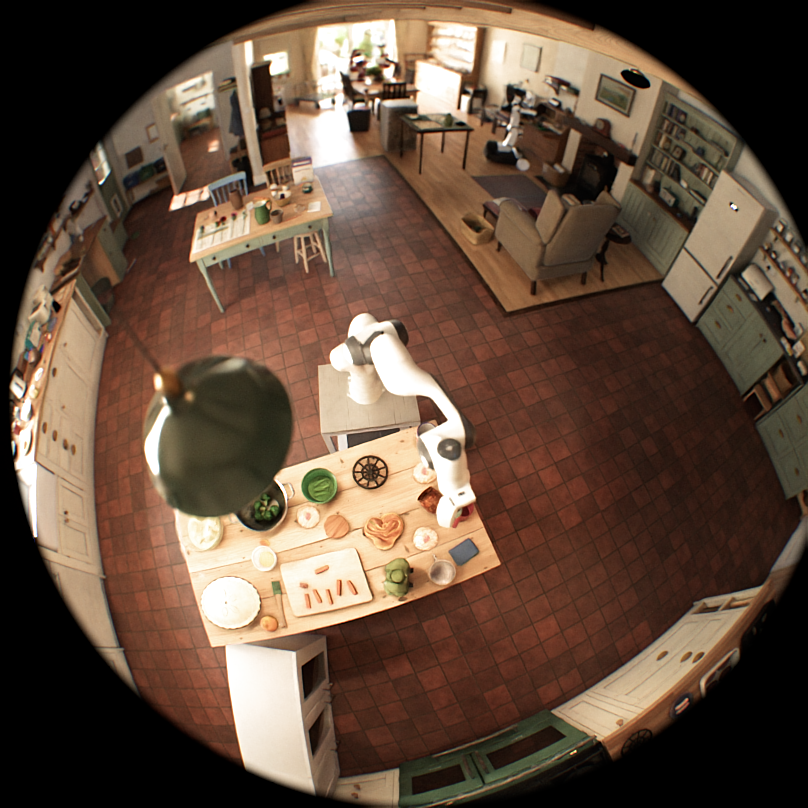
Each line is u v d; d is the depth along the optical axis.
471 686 1.794
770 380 2.628
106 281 3.225
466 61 5.503
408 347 3.015
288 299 3.240
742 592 1.457
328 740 1.374
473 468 2.544
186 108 5.575
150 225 4.071
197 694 1.538
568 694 1.725
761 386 2.874
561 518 2.379
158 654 1.635
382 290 3.321
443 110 6.363
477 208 4.115
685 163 2.921
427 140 5.251
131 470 2.334
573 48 3.270
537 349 3.074
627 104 2.897
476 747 1.393
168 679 1.542
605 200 2.701
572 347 3.111
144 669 1.526
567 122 3.872
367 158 4.779
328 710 1.591
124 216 4.257
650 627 1.931
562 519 2.375
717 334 3.109
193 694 1.529
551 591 2.124
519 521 2.367
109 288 3.309
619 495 2.462
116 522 2.097
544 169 4.607
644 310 3.447
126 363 2.837
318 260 3.516
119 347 2.931
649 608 2.011
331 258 3.197
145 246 3.792
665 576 2.127
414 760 1.401
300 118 6.107
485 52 5.056
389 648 1.919
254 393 0.602
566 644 1.927
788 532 2.172
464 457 1.014
